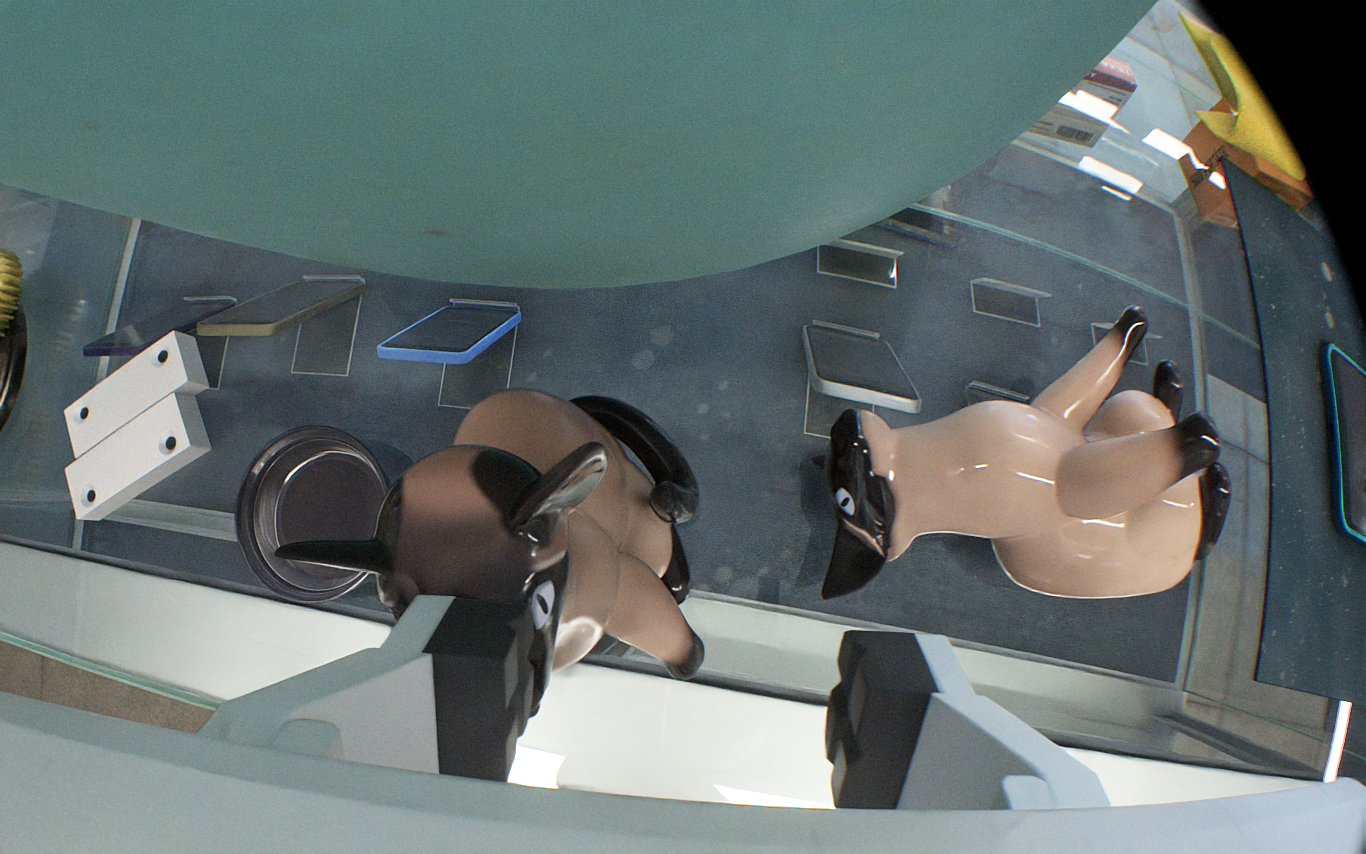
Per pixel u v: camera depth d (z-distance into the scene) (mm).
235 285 769
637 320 648
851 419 160
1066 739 194
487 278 133
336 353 736
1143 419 133
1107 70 221
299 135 61
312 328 743
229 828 53
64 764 59
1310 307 115
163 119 54
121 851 50
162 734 64
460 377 699
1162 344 472
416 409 713
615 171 72
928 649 86
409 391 715
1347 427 107
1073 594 155
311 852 51
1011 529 149
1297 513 132
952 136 67
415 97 54
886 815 50
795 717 214
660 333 643
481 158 68
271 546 246
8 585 306
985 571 561
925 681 80
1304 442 127
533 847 50
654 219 90
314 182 74
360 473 239
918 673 81
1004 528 150
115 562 296
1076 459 131
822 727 211
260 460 237
